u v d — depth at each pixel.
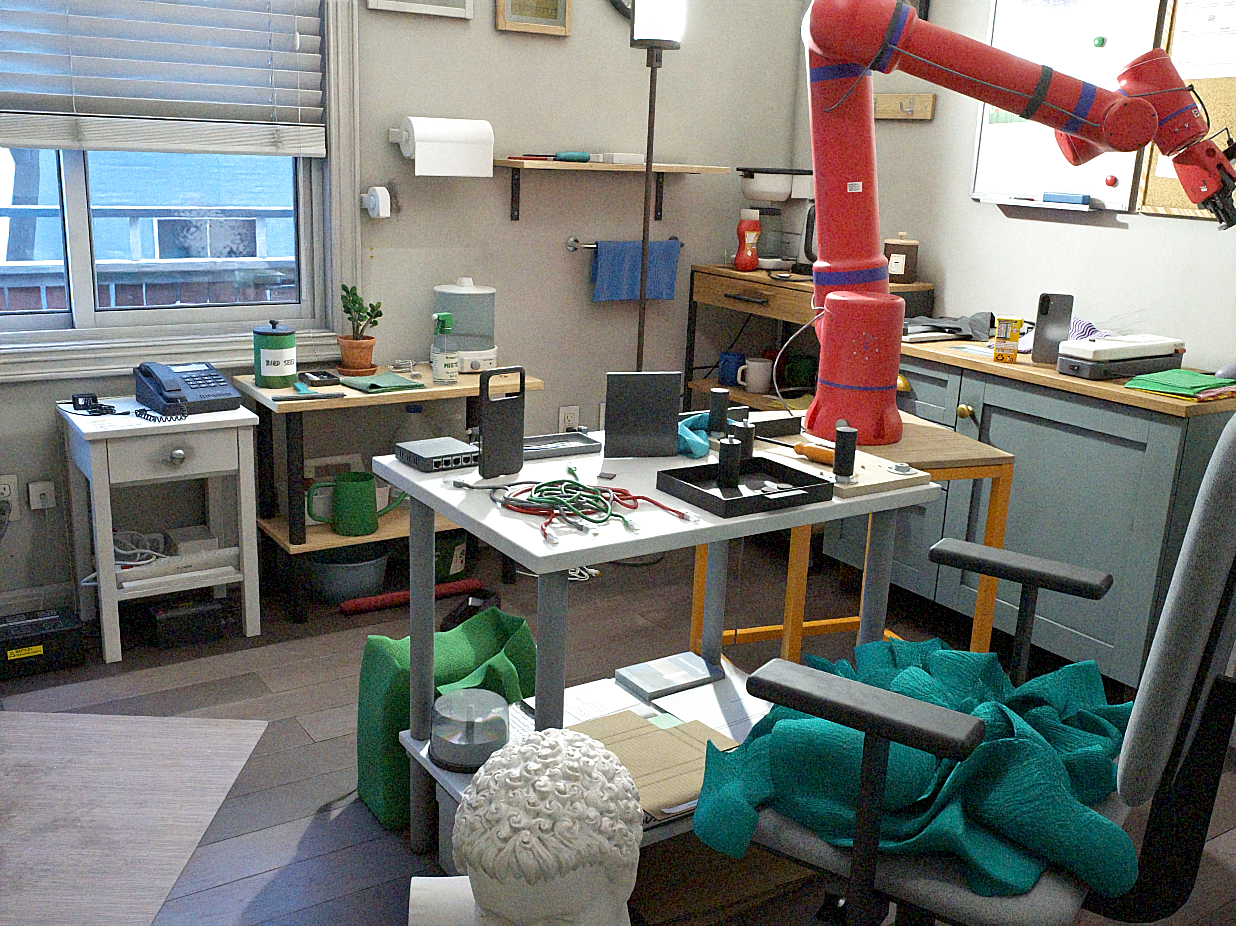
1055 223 3.146
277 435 3.200
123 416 2.732
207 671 2.729
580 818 1.100
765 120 3.850
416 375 3.121
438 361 3.048
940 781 1.373
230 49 2.900
